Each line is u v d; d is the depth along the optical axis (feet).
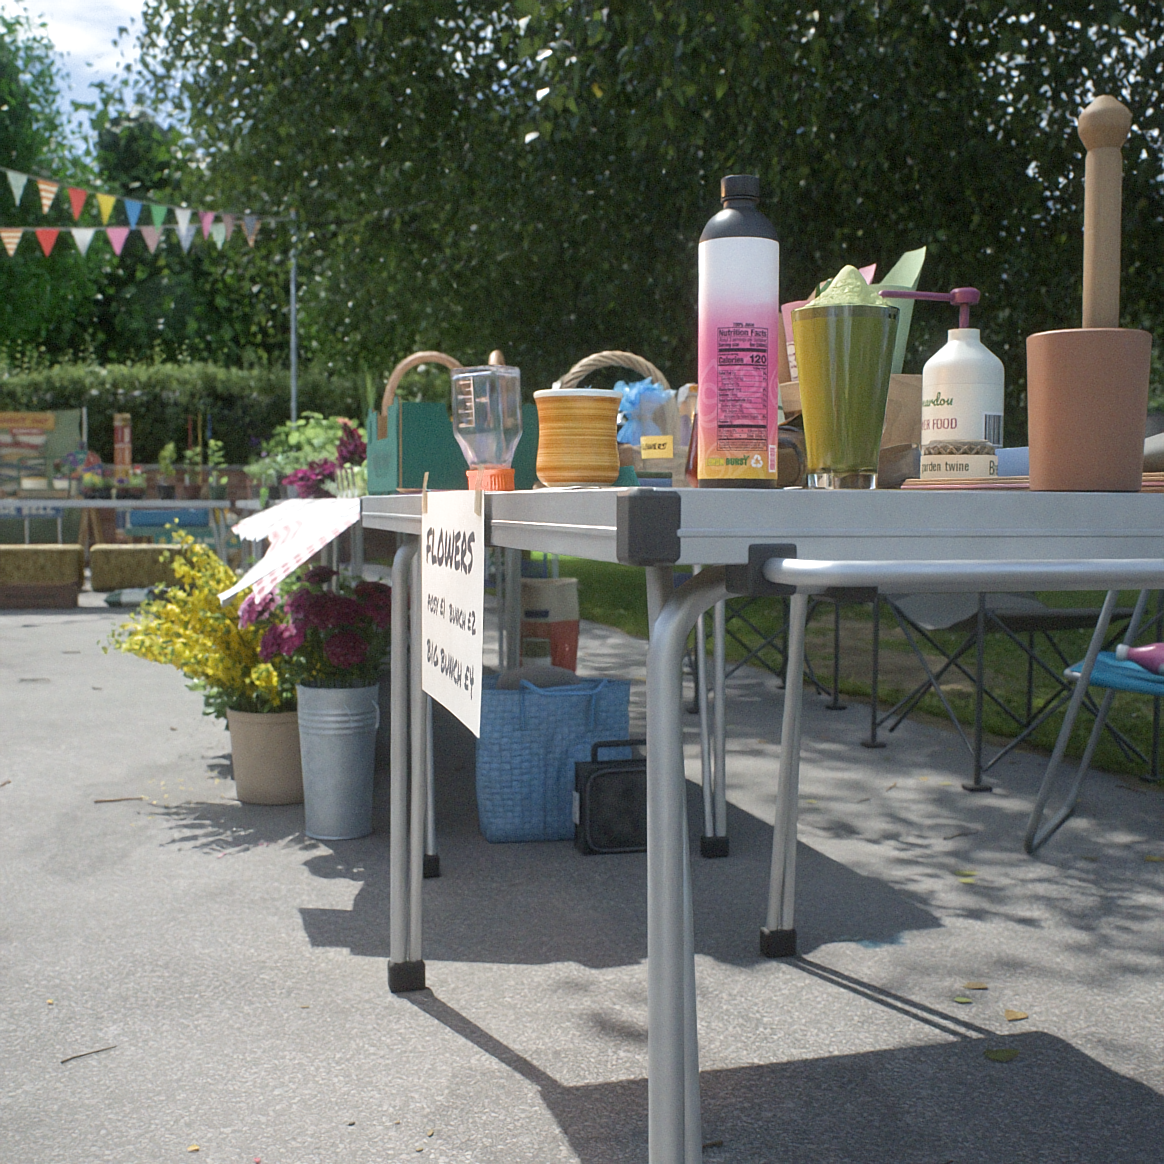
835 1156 4.672
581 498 2.720
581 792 8.754
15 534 46.827
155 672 17.928
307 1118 4.946
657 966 2.674
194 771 11.353
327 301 51.274
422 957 6.734
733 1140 4.793
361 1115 4.975
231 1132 4.826
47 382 50.123
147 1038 5.672
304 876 8.184
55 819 9.587
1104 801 10.348
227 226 37.816
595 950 6.857
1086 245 2.772
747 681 17.365
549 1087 5.230
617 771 8.712
